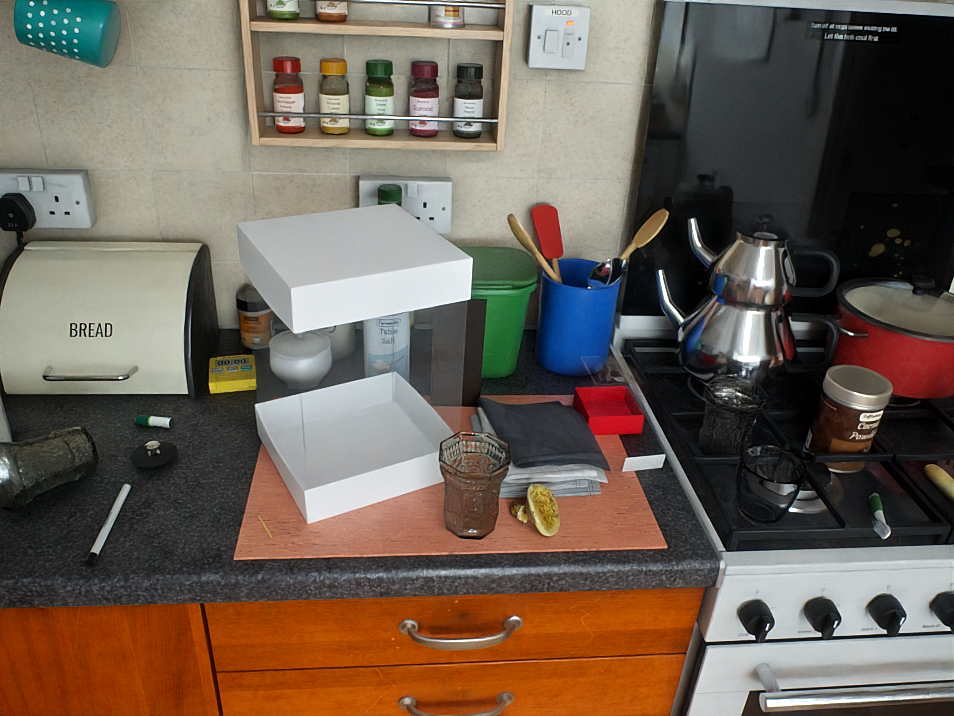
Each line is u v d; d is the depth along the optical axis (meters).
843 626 0.971
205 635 0.915
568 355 1.231
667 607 0.959
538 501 0.924
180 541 0.883
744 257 1.123
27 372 1.107
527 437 1.041
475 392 1.142
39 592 0.825
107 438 1.047
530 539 0.910
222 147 1.195
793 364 1.195
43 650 0.902
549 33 1.115
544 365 1.265
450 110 1.198
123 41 1.109
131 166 1.196
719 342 1.160
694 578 0.903
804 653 0.981
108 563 0.848
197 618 0.898
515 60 1.170
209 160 1.203
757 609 0.914
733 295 1.138
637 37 1.169
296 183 1.232
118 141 1.176
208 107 1.164
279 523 0.912
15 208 1.153
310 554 0.871
